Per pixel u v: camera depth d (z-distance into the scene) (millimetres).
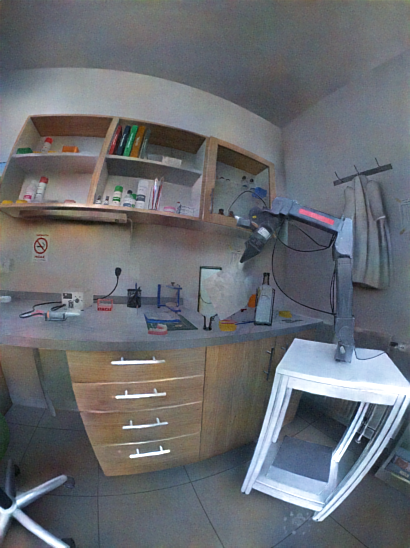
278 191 1467
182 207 897
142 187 800
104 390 435
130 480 479
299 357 506
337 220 452
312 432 828
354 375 352
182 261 1136
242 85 975
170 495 442
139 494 415
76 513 223
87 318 591
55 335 374
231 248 1282
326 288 1164
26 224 682
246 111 1278
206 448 611
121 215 809
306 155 1240
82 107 694
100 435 420
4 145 482
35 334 341
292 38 431
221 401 621
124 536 203
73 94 628
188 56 687
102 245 917
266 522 305
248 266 629
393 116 473
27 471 281
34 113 529
